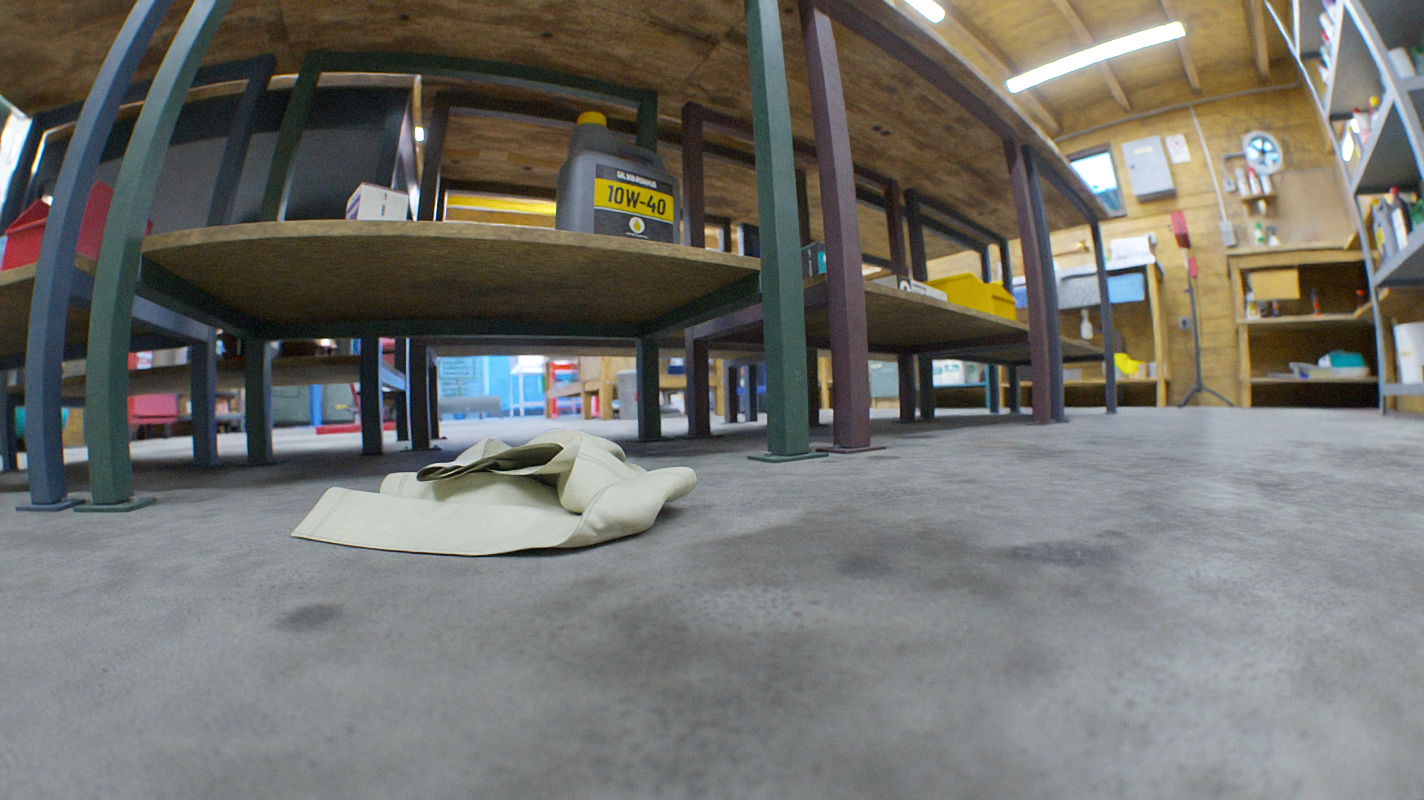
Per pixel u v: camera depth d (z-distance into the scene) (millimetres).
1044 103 2431
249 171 684
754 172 1402
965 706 87
